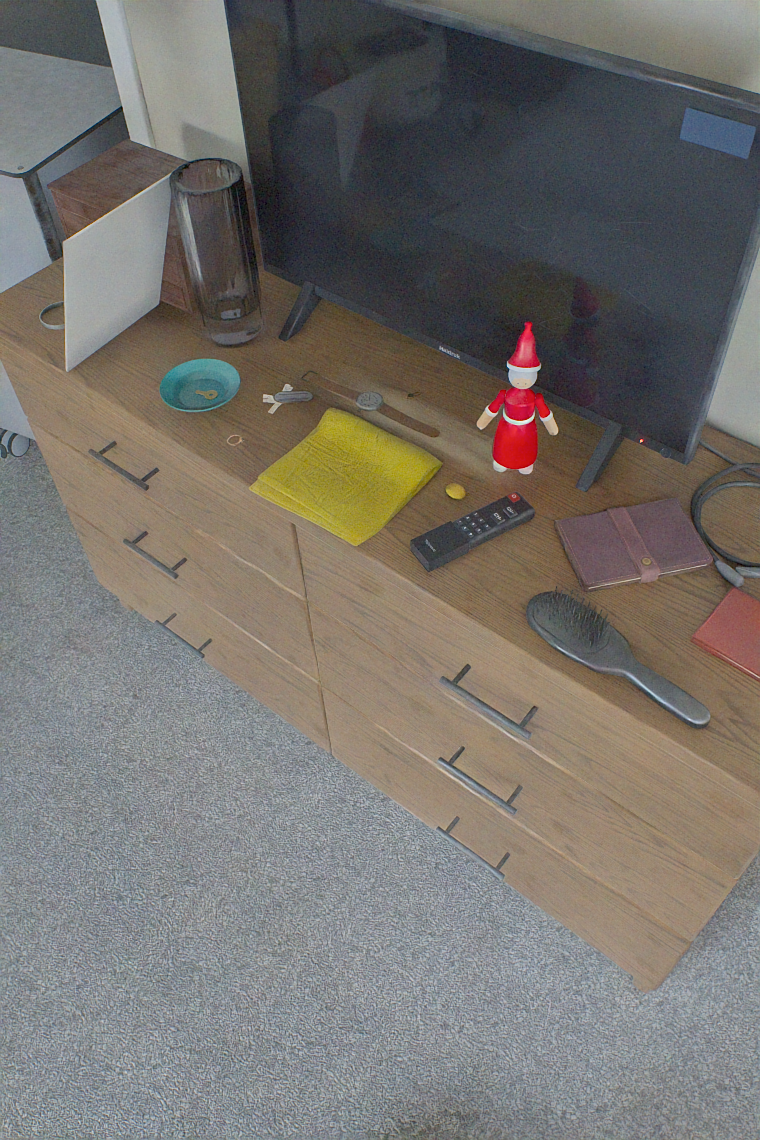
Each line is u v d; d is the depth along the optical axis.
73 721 1.931
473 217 1.107
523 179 1.027
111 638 2.064
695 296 0.980
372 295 1.314
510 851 1.465
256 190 1.332
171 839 1.759
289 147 1.233
